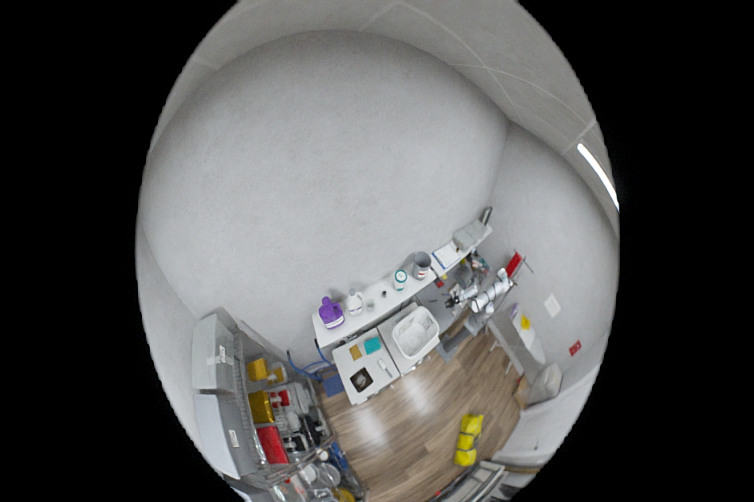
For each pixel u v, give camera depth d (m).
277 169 0.495
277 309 0.886
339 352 1.490
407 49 0.417
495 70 0.307
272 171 0.486
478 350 2.096
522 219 1.433
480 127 0.951
